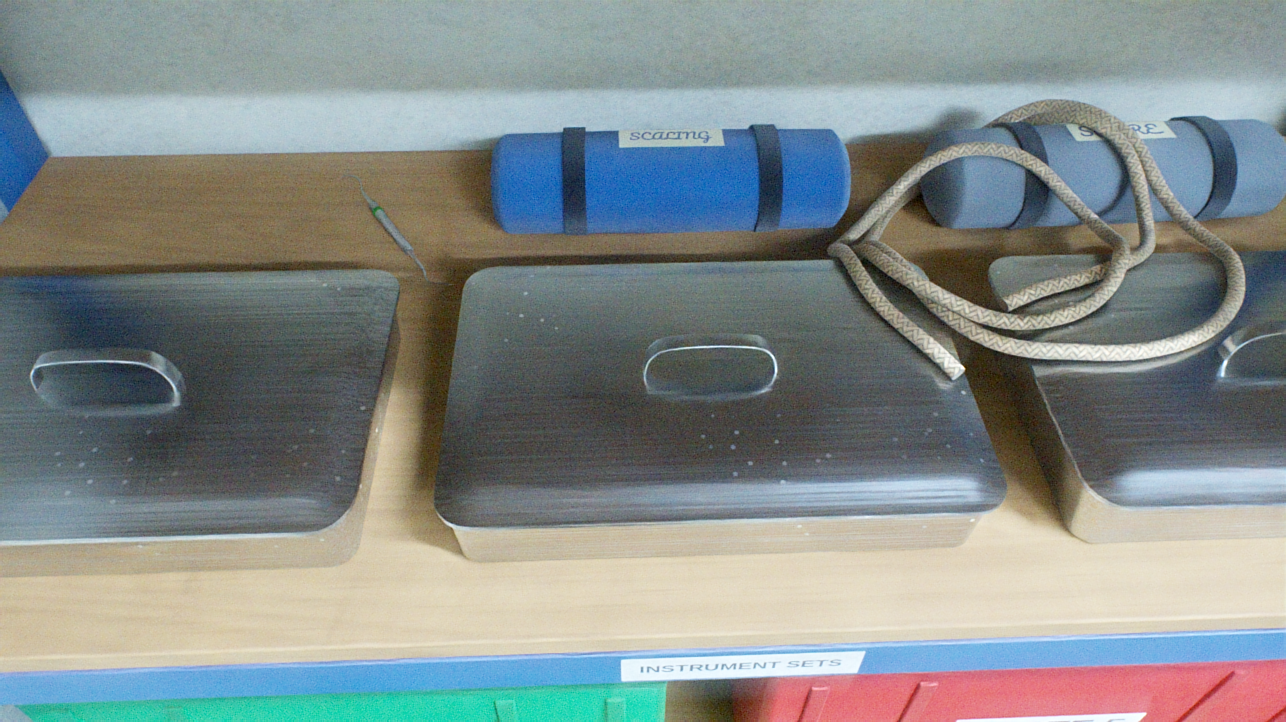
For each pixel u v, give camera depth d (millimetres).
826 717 687
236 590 480
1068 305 558
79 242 675
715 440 483
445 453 483
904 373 518
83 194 716
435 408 567
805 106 766
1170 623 476
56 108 739
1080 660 501
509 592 480
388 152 759
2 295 557
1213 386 513
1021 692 667
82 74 718
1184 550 501
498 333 538
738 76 743
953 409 501
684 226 659
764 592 481
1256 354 530
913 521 474
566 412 496
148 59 711
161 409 495
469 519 455
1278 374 520
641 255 670
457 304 633
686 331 540
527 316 547
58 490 458
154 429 485
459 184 729
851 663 491
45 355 494
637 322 545
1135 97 772
